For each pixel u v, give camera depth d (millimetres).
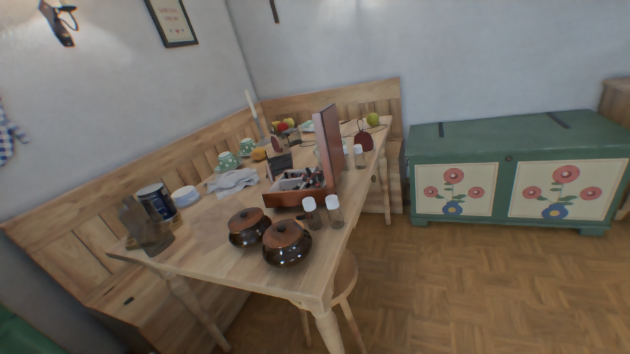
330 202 600
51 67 980
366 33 1641
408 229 1641
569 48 1333
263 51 1952
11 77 880
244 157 1320
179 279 933
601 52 1295
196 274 616
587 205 1214
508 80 1506
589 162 1116
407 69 1670
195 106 1612
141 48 1301
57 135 999
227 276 575
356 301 1269
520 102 1544
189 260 658
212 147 1669
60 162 1007
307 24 1736
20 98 902
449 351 984
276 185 816
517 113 1581
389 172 1649
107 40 1159
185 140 1474
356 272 889
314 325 1205
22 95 906
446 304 1152
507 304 1089
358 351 1060
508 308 1074
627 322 925
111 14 1172
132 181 1205
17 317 468
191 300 979
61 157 1010
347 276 877
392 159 1578
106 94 1157
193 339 1102
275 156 1205
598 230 1262
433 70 1620
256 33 1895
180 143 1443
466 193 1406
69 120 1034
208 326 1064
